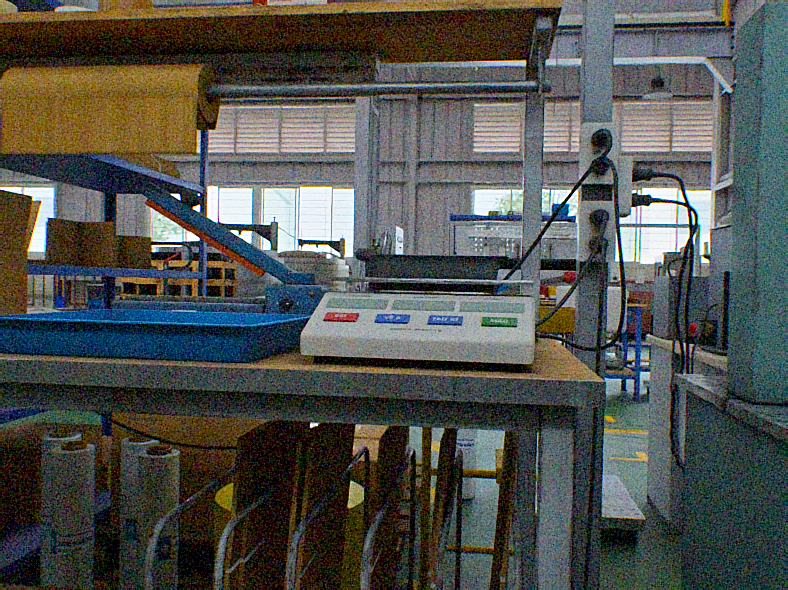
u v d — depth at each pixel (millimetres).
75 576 1860
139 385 883
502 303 959
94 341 944
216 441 2242
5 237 1173
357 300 993
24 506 2354
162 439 1682
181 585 2184
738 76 1132
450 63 10076
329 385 852
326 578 1248
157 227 17479
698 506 1291
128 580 1967
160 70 1406
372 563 1076
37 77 1432
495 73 16483
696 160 15802
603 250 1342
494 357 875
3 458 2361
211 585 2174
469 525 2791
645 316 12241
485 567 2379
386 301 986
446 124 16667
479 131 16455
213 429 2242
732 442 1120
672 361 2202
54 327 950
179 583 2185
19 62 1598
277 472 1236
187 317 1229
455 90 1370
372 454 2259
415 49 1494
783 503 922
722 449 1166
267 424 1164
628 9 10548
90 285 9988
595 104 1491
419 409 876
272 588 1276
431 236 16748
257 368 864
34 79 1431
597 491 1501
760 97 1037
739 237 1110
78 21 1372
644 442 4361
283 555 1331
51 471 1992
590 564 1505
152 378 881
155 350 932
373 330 914
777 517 940
